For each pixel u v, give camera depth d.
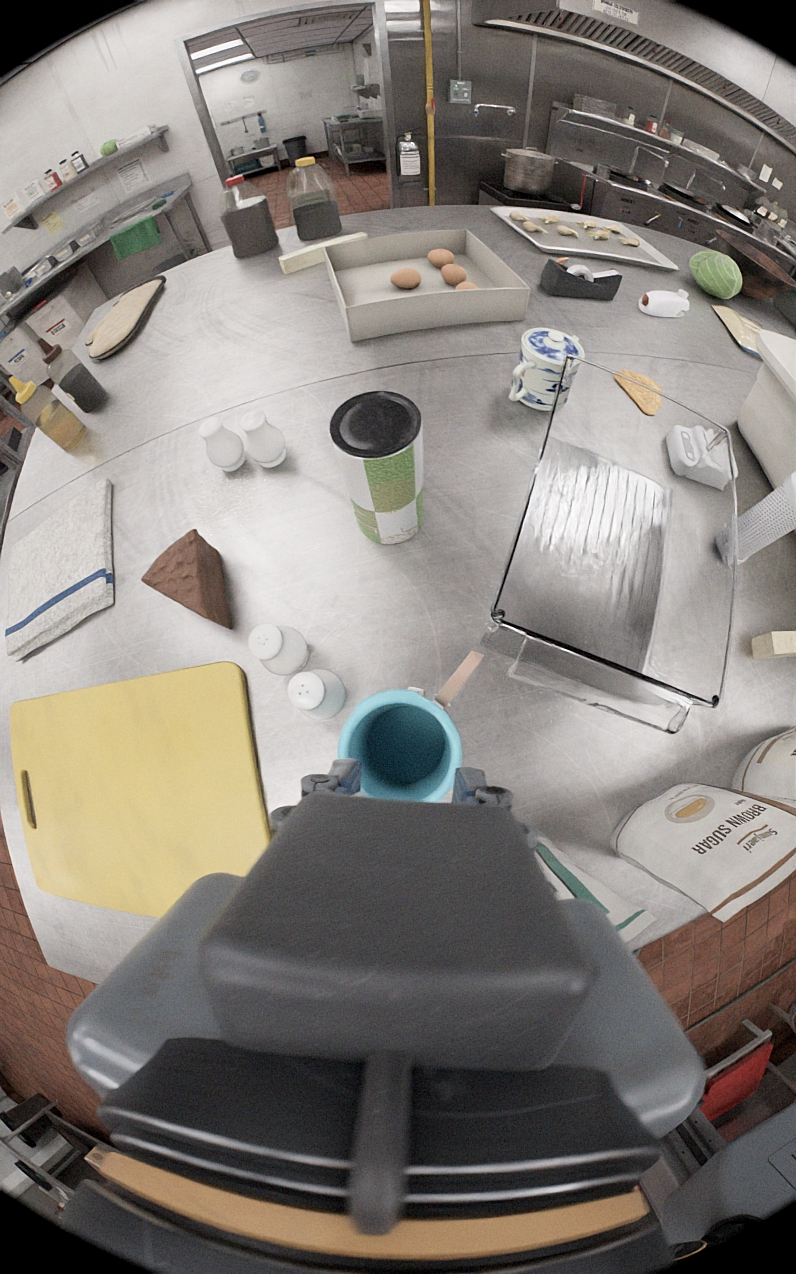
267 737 0.387
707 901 0.175
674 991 0.944
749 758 0.338
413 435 0.279
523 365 0.384
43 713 0.389
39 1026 0.855
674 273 0.588
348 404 0.289
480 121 1.066
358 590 0.417
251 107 1.807
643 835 0.295
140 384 0.529
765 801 0.227
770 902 0.988
